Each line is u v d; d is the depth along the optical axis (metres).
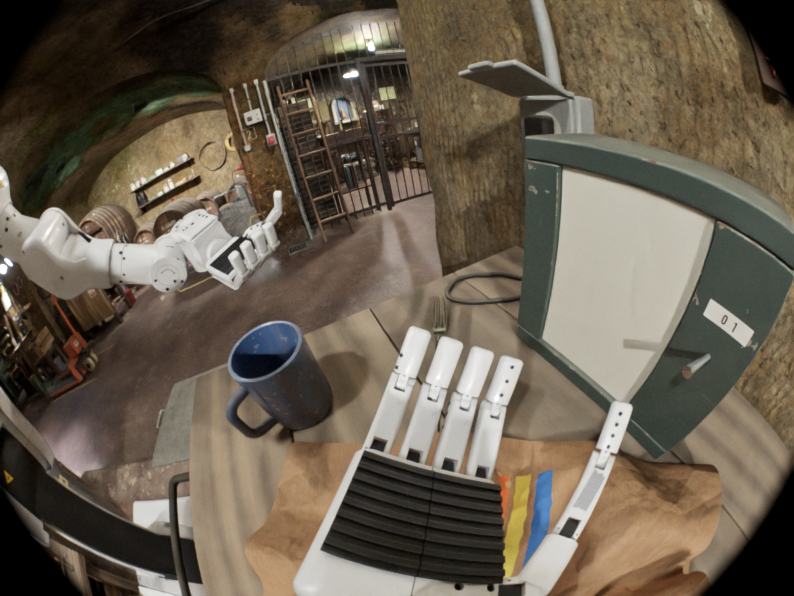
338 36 2.474
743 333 0.057
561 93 0.206
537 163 0.179
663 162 0.089
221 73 1.854
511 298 0.352
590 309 0.188
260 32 1.643
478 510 0.091
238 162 4.582
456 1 0.287
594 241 0.164
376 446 0.131
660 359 0.125
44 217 0.175
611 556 0.067
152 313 2.568
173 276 0.395
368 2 1.747
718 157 0.104
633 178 0.112
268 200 2.838
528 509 0.138
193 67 1.603
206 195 3.908
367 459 0.111
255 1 1.241
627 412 0.101
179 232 0.370
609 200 0.139
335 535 0.070
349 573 0.056
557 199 0.178
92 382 1.589
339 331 0.375
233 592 0.093
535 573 0.057
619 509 0.092
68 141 1.289
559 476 0.145
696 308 0.092
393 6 1.877
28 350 1.413
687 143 0.136
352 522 0.077
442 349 0.154
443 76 0.440
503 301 0.354
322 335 0.374
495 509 0.091
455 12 0.308
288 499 0.185
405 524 0.081
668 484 0.090
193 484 0.191
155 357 1.815
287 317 1.968
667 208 0.100
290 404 0.224
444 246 0.770
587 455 0.151
